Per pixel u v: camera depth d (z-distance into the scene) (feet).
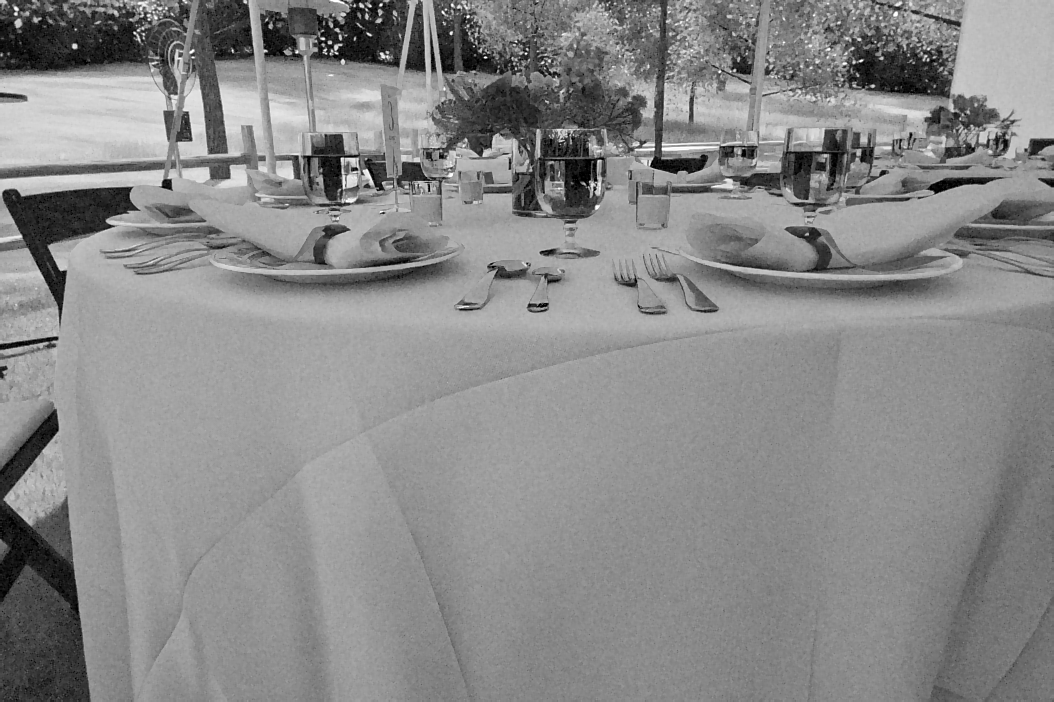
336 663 2.012
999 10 18.893
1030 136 19.595
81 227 5.808
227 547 2.150
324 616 2.164
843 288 1.992
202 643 2.313
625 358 1.680
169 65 14.318
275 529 2.154
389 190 5.802
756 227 2.162
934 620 1.929
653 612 1.901
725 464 1.753
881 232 2.167
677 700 1.952
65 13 133.240
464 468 1.797
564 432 1.733
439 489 1.815
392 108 4.000
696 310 1.786
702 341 1.670
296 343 1.847
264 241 2.337
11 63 137.737
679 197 5.081
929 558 1.861
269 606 2.246
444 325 1.725
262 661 2.298
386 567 1.835
